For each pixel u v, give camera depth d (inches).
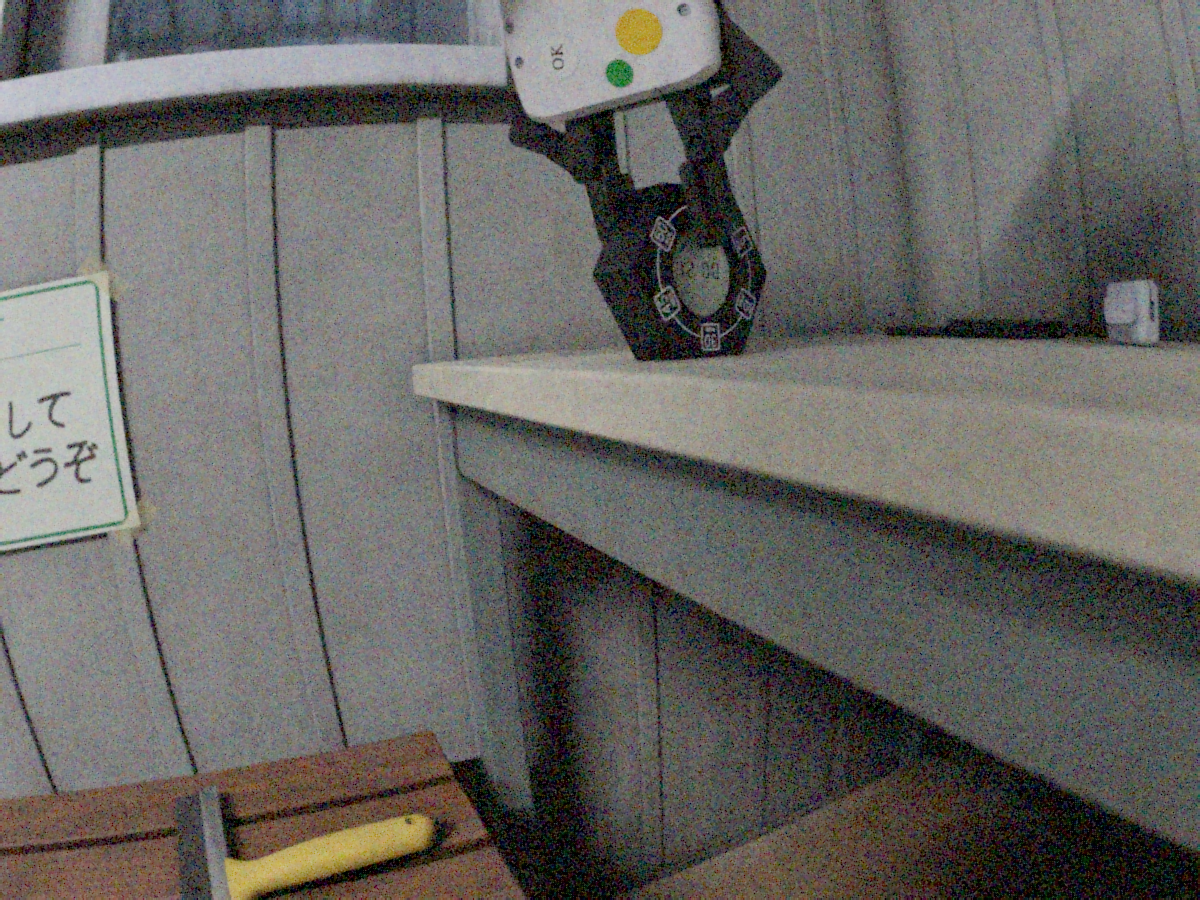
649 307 12.26
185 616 21.85
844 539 7.50
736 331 13.64
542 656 27.89
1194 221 19.85
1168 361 9.26
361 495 24.07
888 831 27.76
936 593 6.38
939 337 23.11
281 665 23.54
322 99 21.29
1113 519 3.91
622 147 26.06
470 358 25.03
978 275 30.10
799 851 27.46
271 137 20.71
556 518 15.10
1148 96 20.21
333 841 16.33
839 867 26.04
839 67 30.21
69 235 18.38
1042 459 4.39
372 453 24.03
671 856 32.52
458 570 23.22
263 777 20.67
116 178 18.76
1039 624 5.31
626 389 9.82
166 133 19.22
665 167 27.12
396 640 25.28
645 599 29.34
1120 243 23.19
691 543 10.39
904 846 26.57
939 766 33.41
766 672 32.85
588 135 12.23
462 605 23.50
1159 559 3.61
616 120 25.78
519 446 16.58
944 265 31.96
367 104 21.99
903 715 38.32
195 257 20.44
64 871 14.69
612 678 29.42
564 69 11.42
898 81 31.67
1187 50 17.96
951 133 29.52
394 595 25.04
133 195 19.13
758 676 32.67
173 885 15.04
